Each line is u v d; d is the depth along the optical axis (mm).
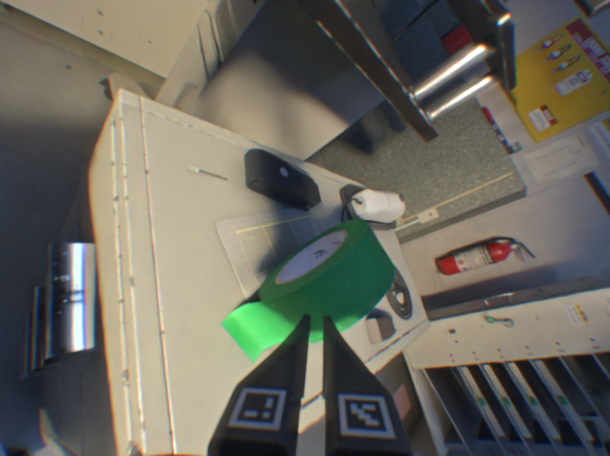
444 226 1826
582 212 1437
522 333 1098
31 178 758
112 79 967
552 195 1523
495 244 1594
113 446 190
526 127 1603
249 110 746
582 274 1423
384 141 1893
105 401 209
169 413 174
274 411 78
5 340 605
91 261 251
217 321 223
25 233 703
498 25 350
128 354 183
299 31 571
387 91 391
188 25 1054
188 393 186
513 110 1651
